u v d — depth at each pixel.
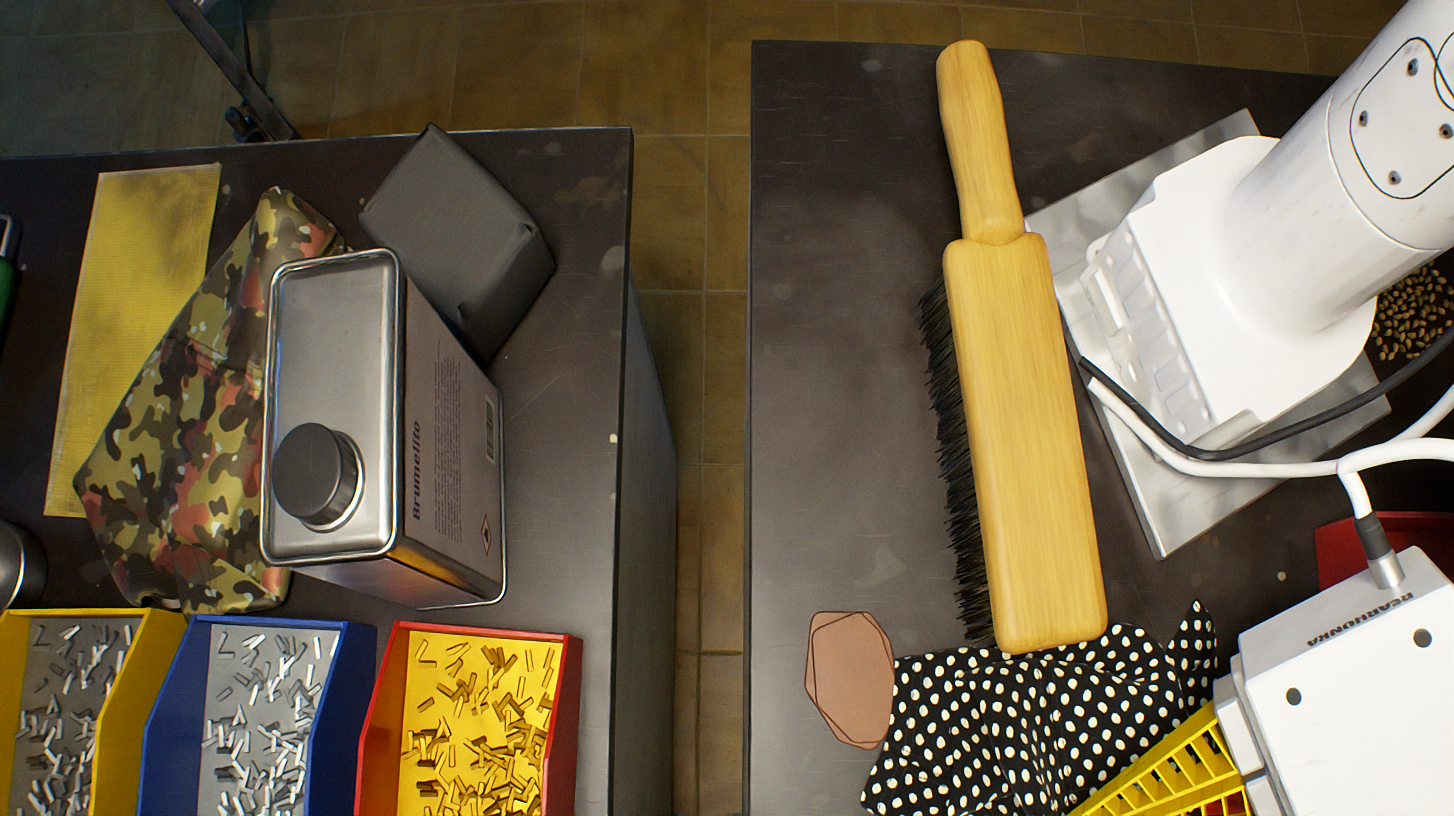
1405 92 0.297
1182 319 0.432
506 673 0.463
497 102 1.510
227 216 0.546
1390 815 0.310
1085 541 0.431
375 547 0.333
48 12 1.574
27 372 0.527
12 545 0.501
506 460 0.512
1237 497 0.489
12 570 0.498
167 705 0.426
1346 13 1.539
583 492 0.507
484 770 0.453
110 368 0.524
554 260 0.535
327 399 0.342
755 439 0.512
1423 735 0.302
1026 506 0.435
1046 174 0.543
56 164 0.556
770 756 0.478
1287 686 0.325
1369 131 0.318
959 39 1.525
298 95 1.523
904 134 0.549
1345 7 1.542
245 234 0.524
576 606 0.495
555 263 0.535
